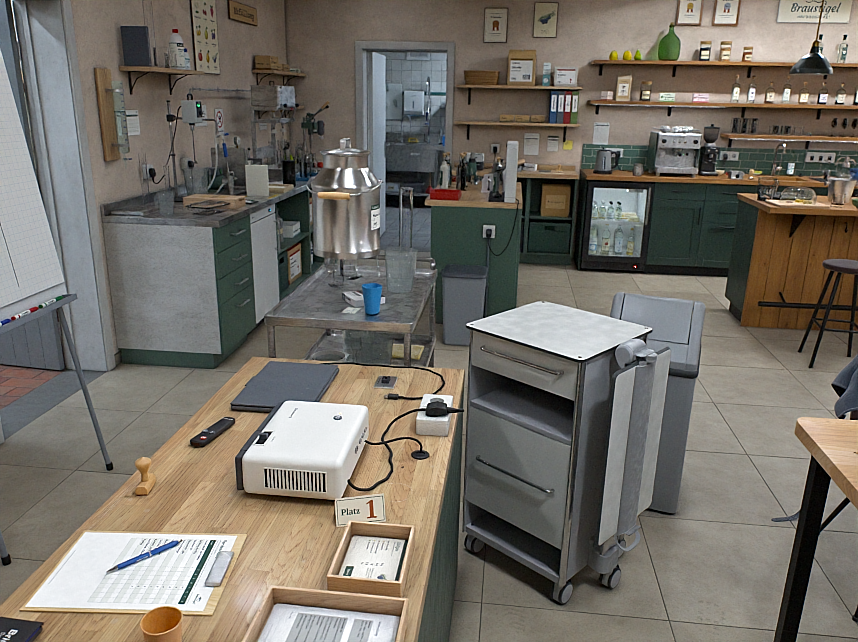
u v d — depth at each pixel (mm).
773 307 5170
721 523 2782
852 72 6546
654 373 2145
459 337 4693
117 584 1229
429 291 2739
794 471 3186
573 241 7310
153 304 4146
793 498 2968
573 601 2333
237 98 5896
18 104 3693
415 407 1959
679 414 2694
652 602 2336
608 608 2304
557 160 7088
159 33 4561
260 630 1125
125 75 4191
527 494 2291
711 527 2755
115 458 3181
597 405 2170
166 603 1185
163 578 1246
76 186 3840
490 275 5010
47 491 2910
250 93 6179
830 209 4690
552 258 7064
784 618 2073
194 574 1258
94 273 3984
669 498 2802
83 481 2990
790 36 6517
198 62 5109
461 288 4579
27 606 1172
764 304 5006
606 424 2244
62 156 3799
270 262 4982
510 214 4866
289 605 1174
